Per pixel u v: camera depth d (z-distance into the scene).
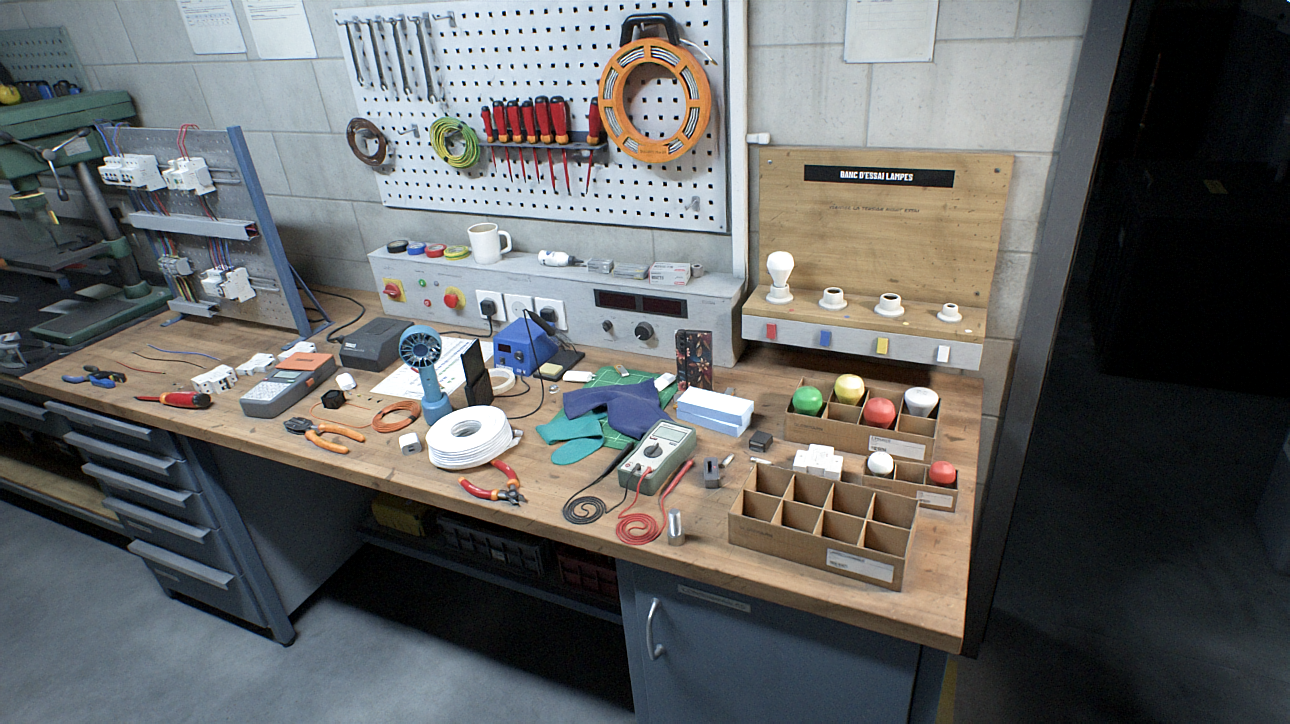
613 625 2.186
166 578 2.301
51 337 2.243
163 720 2.014
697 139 1.551
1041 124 1.322
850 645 1.157
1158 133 5.177
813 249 1.603
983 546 1.802
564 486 1.376
